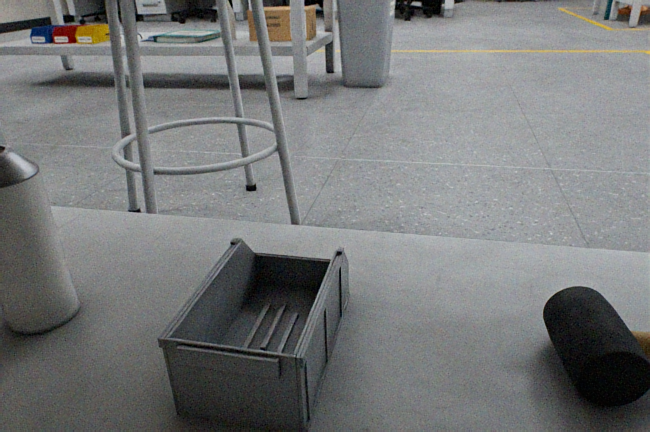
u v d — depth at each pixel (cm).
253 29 246.4
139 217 72.1
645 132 170.1
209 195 133.7
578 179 135.6
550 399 39.8
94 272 59.1
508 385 41.3
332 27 273.0
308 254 61.2
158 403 40.7
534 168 143.8
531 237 107.9
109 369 44.4
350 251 61.6
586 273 55.6
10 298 47.1
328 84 256.7
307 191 134.1
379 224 115.6
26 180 44.2
